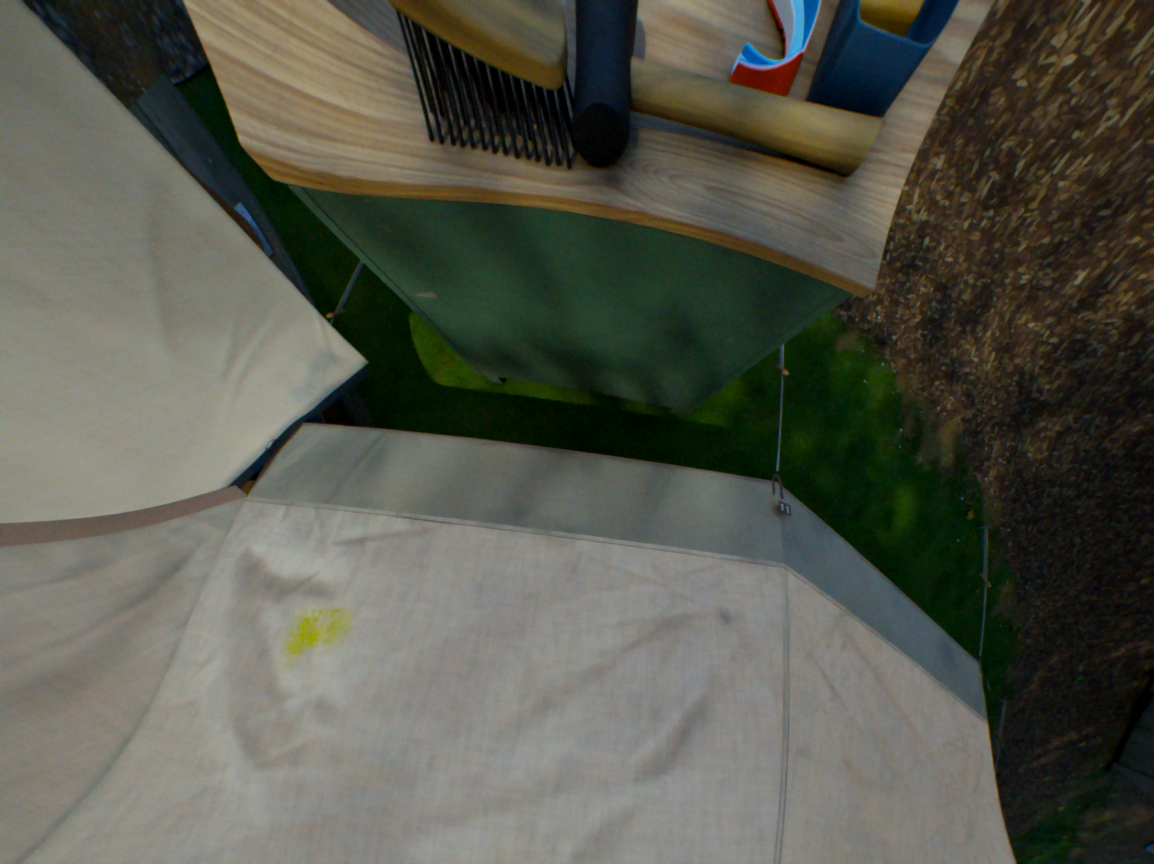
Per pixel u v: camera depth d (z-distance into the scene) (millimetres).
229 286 469
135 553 363
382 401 950
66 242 358
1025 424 991
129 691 322
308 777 347
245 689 368
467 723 407
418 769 375
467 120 203
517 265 360
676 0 199
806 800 408
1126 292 859
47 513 323
